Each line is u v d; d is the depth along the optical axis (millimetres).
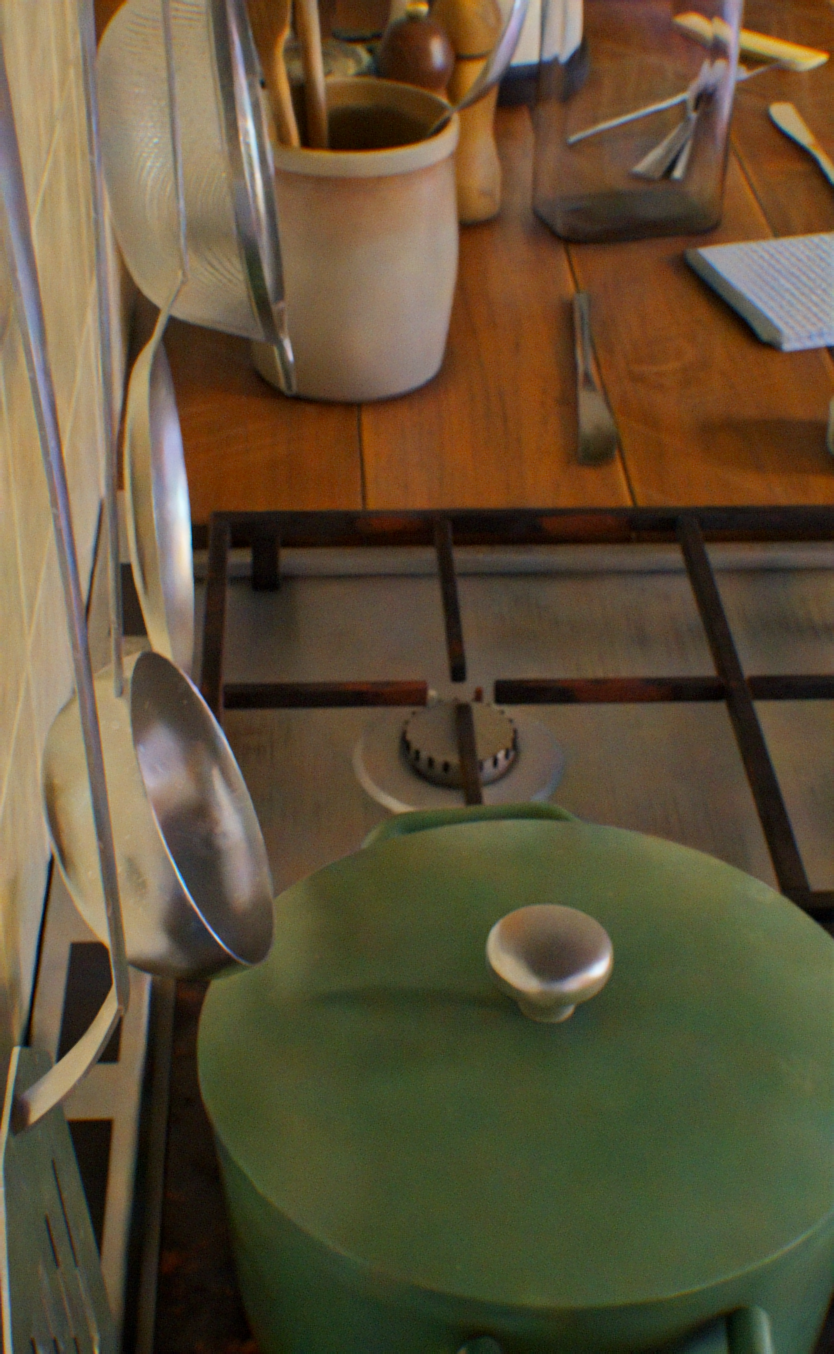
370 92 1372
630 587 1231
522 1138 654
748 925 741
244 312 762
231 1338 736
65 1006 864
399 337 1336
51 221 984
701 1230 633
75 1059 378
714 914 744
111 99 739
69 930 903
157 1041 921
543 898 747
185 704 581
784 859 956
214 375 1387
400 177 1280
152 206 738
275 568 1212
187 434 1320
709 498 1267
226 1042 696
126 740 515
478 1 1517
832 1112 673
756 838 1043
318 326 1323
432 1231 631
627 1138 655
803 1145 660
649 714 1128
